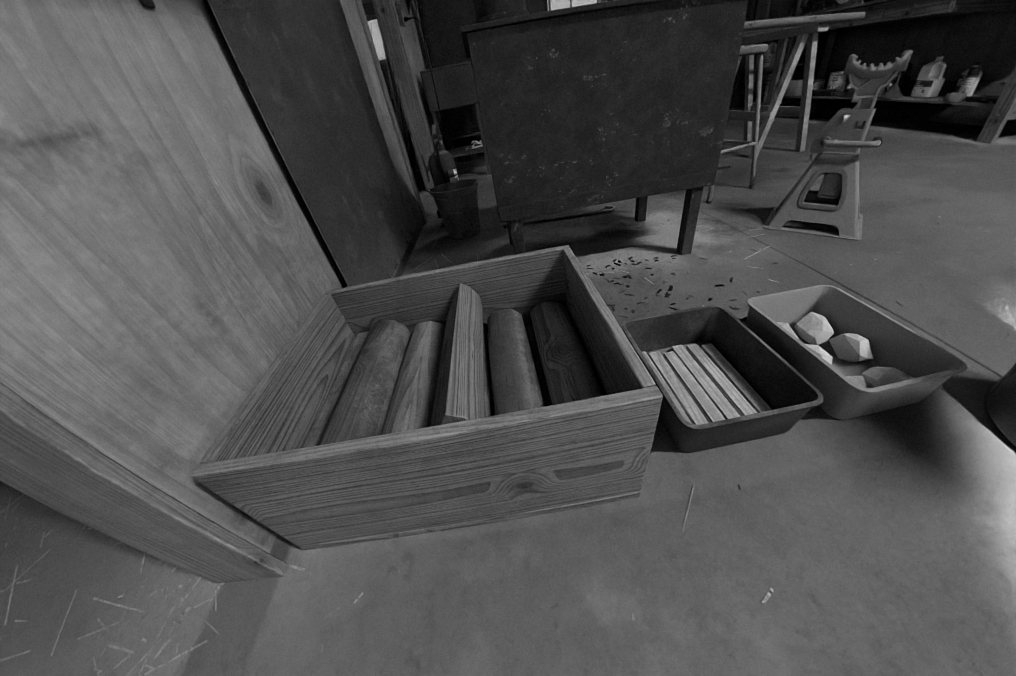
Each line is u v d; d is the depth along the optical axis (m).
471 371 0.517
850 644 0.337
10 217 0.255
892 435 0.521
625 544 0.467
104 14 0.348
